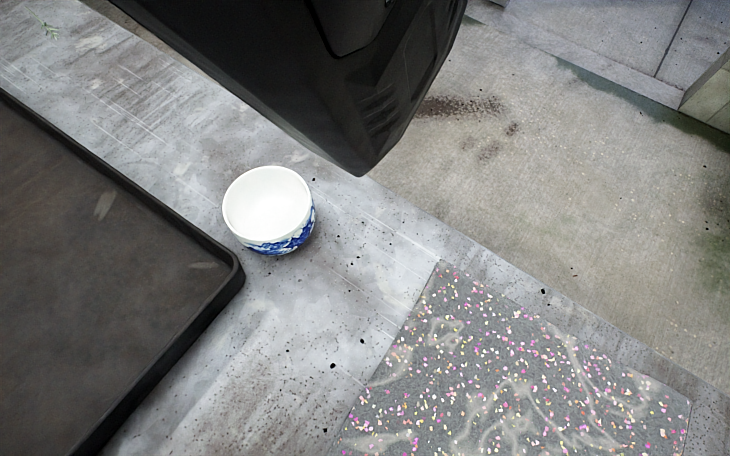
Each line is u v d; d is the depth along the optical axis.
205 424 0.283
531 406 0.293
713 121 1.573
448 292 0.333
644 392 0.300
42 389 0.286
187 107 0.424
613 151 1.505
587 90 1.657
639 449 0.282
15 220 0.349
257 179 0.343
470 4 1.909
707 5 1.984
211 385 0.295
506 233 1.317
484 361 0.307
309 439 0.281
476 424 0.286
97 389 0.287
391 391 0.294
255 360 0.305
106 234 0.346
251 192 0.351
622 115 1.597
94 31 0.475
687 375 0.313
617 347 0.322
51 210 0.355
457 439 0.281
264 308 0.325
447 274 0.341
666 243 1.324
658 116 1.603
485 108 1.584
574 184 1.424
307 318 0.322
